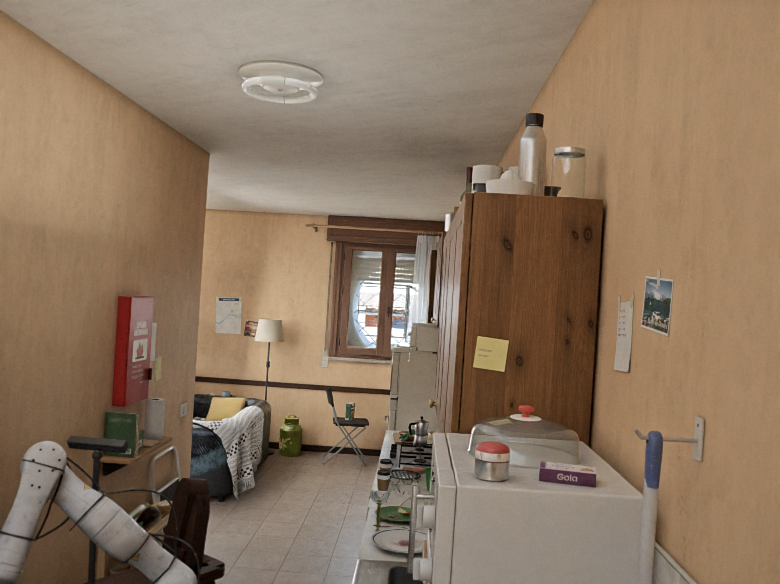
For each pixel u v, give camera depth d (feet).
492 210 5.480
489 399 5.465
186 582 5.067
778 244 2.757
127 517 5.123
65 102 8.790
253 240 26.135
